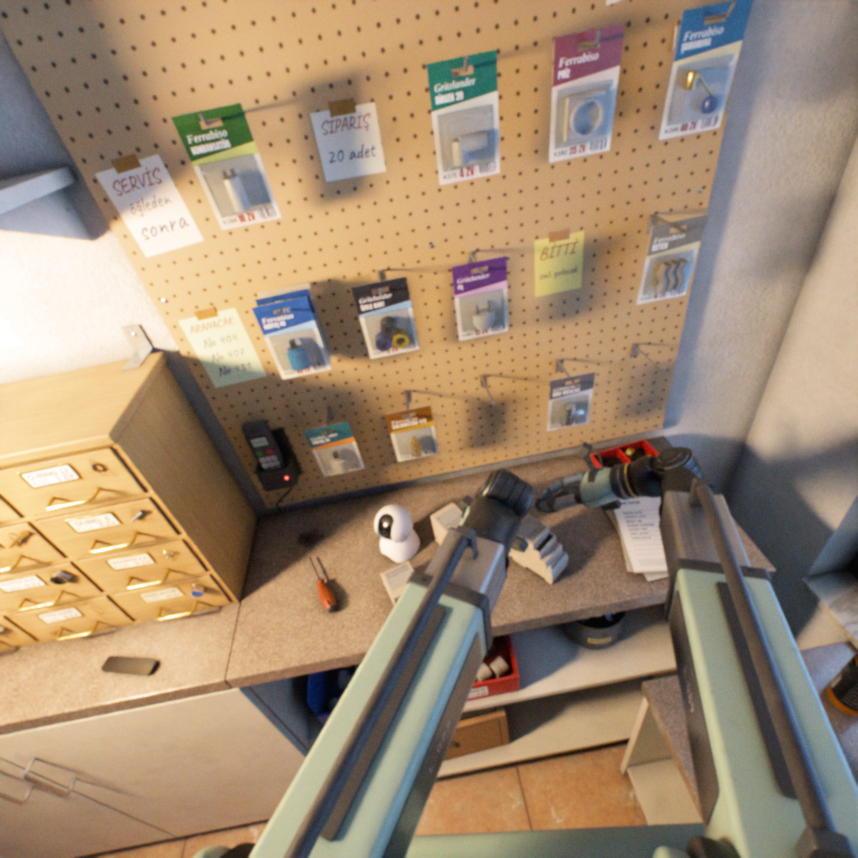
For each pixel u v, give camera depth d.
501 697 1.107
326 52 0.604
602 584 0.838
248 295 0.785
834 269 0.853
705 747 0.372
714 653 0.413
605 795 1.312
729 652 0.412
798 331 0.958
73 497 0.710
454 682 0.415
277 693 0.991
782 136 0.752
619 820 1.267
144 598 0.877
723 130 0.716
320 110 0.641
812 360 0.939
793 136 0.754
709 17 0.567
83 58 0.580
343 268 0.776
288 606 0.906
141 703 0.829
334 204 0.715
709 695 0.383
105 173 0.655
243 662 0.833
